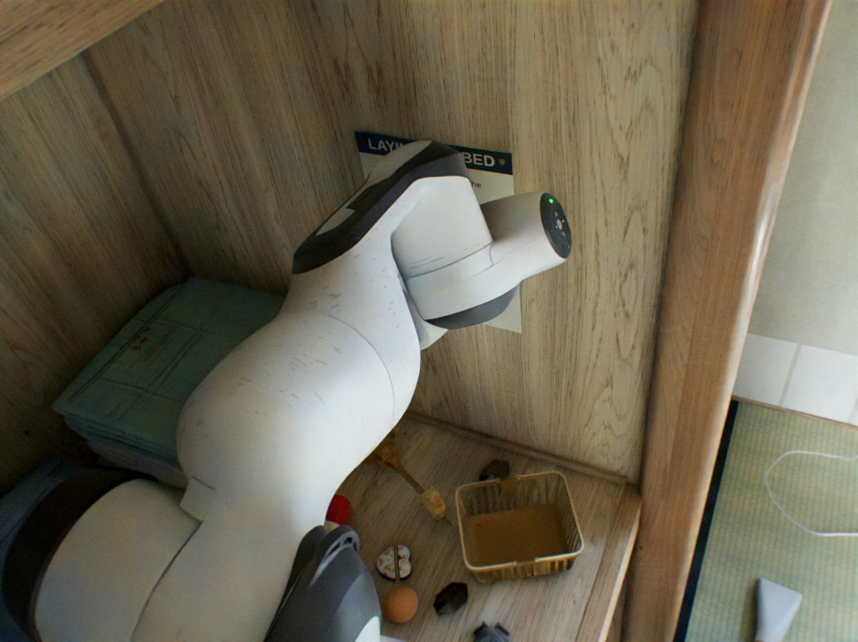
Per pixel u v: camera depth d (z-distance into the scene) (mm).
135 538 394
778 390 2137
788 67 634
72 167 1079
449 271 672
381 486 1237
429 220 661
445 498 1206
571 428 1155
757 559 1871
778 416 2167
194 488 410
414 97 851
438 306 685
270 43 889
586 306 960
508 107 806
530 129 813
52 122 1035
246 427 393
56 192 1064
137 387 1078
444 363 1183
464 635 1044
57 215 1074
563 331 1012
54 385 1135
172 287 1270
